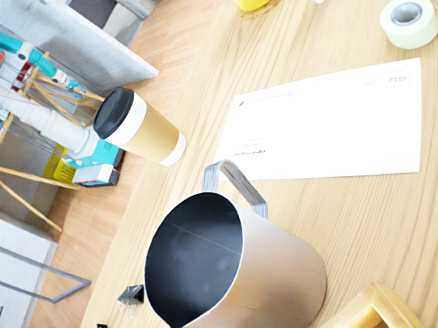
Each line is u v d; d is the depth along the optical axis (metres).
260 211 0.279
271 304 0.202
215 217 0.256
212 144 0.418
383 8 0.326
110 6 3.379
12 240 2.175
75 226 2.353
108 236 1.985
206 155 0.417
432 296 0.192
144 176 0.490
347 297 0.234
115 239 0.472
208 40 0.546
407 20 0.298
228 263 0.288
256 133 0.374
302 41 0.392
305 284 0.222
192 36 2.416
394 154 0.256
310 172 0.306
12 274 2.170
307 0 0.421
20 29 2.437
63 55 2.676
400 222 0.232
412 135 0.252
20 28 2.419
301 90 0.357
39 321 2.182
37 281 2.342
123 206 2.011
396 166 0.251
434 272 0.199
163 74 2.437
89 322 0.431
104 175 2.099
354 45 0.334
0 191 2.582
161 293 0.231
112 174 2.131
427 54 0.269
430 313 0.188
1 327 2.089
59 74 2.119
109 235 1.982
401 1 0.288
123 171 2.194
